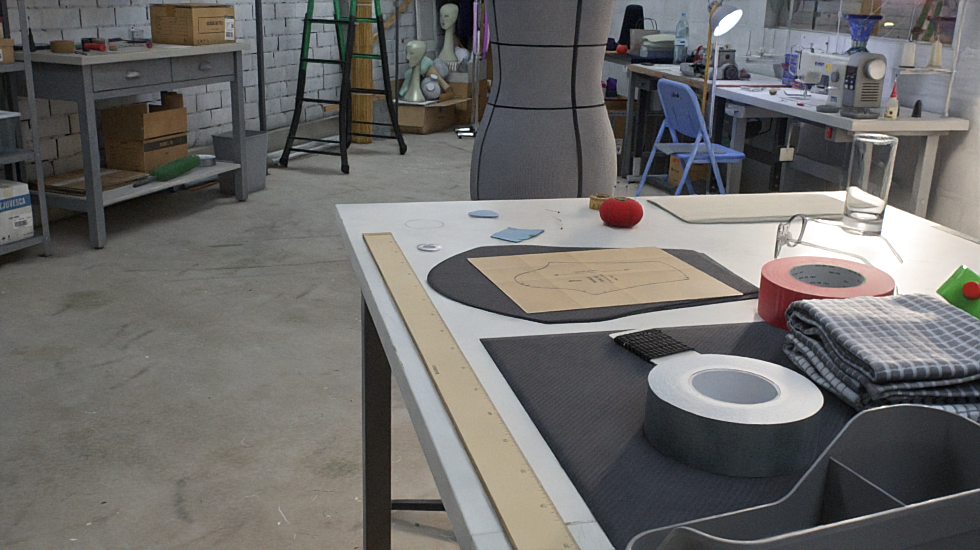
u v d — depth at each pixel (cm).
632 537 64.1
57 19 477.3
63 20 480.9
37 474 245.6
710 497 69.5
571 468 72.9
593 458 74.5
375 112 781.2
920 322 87.7
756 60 523.5
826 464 64.0
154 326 349.4
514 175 187.1
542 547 61.7
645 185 621.0
